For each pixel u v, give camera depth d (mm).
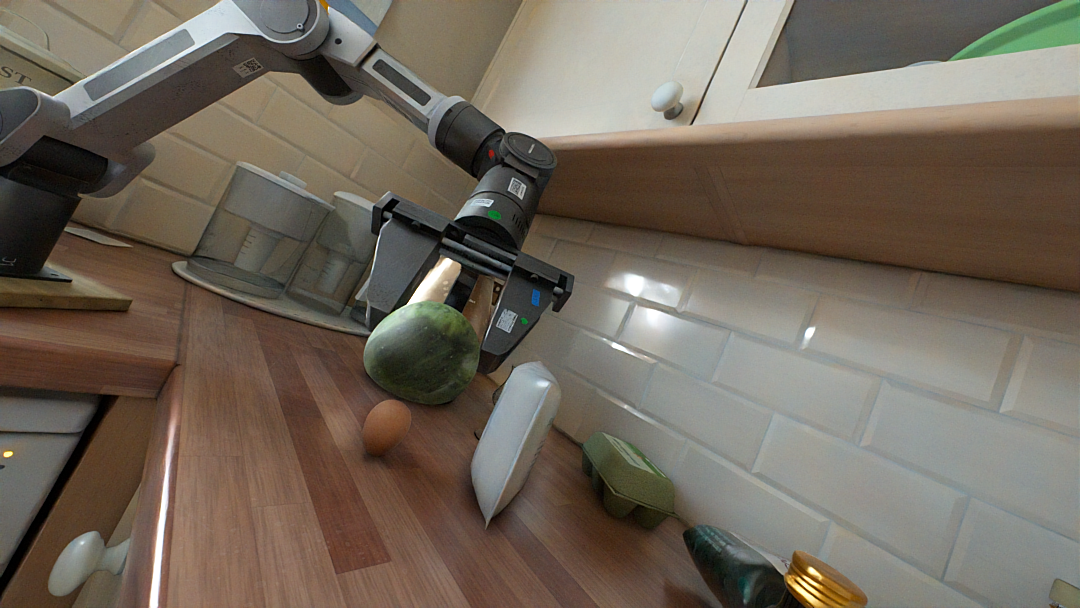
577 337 799
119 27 613
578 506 443
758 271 615
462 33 1023
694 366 622
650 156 466
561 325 837
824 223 482
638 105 489
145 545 191
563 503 433
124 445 345
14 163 314
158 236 708
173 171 699
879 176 367
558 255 927
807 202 456
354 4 819
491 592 252
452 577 249
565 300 265
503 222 253
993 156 269
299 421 349
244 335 488
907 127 280
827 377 506
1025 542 364
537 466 507
